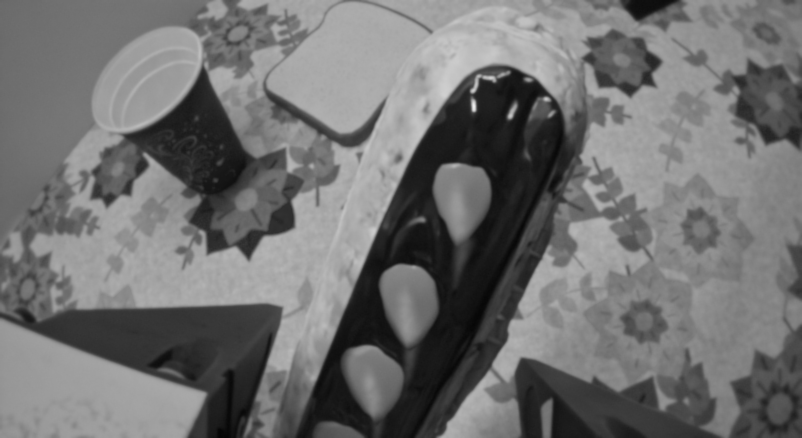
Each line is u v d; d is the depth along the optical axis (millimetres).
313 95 390
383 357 96
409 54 393
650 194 334
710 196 326
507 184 83
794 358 272
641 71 374
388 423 101
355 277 96
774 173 324
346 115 378
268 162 388
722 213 320
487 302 91
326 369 101
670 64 373
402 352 95
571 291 318
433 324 93
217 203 381
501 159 82
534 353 306
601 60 382
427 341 94
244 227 370
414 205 87
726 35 377
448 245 87
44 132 396
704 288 303
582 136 93
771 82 354
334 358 99
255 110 411
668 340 295
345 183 371
